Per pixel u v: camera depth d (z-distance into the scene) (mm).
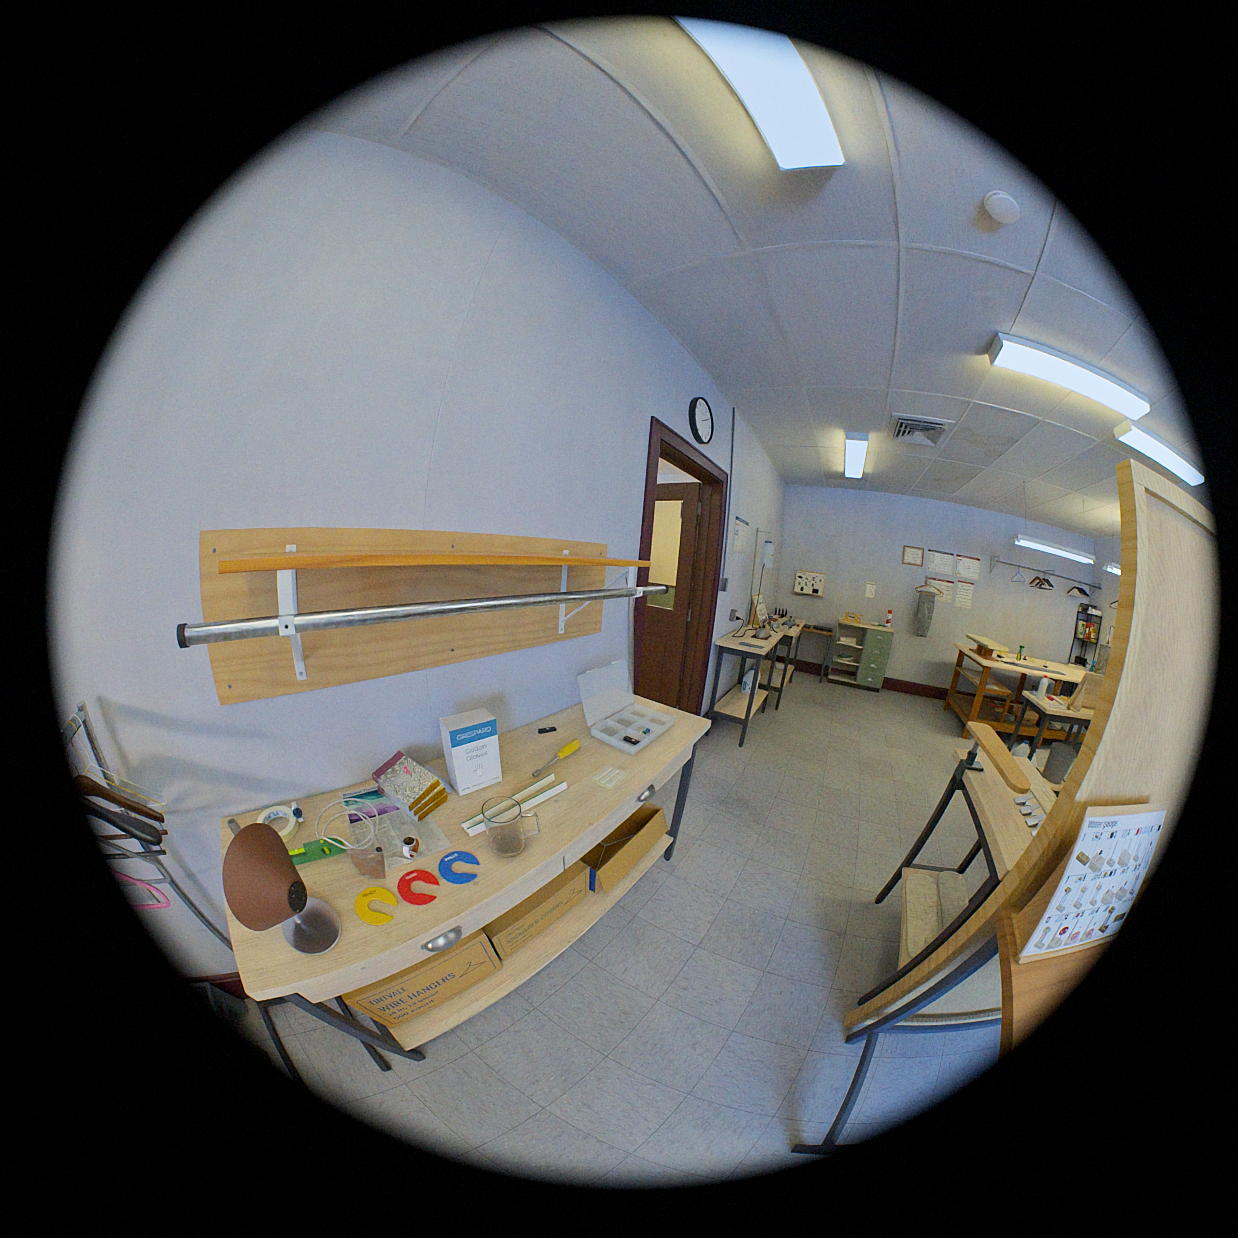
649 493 1507
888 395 1491
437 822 570
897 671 3699
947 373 999
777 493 3997
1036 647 2296
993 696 2749
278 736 427
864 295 783
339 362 419
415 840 465
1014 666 1867
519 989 577
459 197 393
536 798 715
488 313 680
